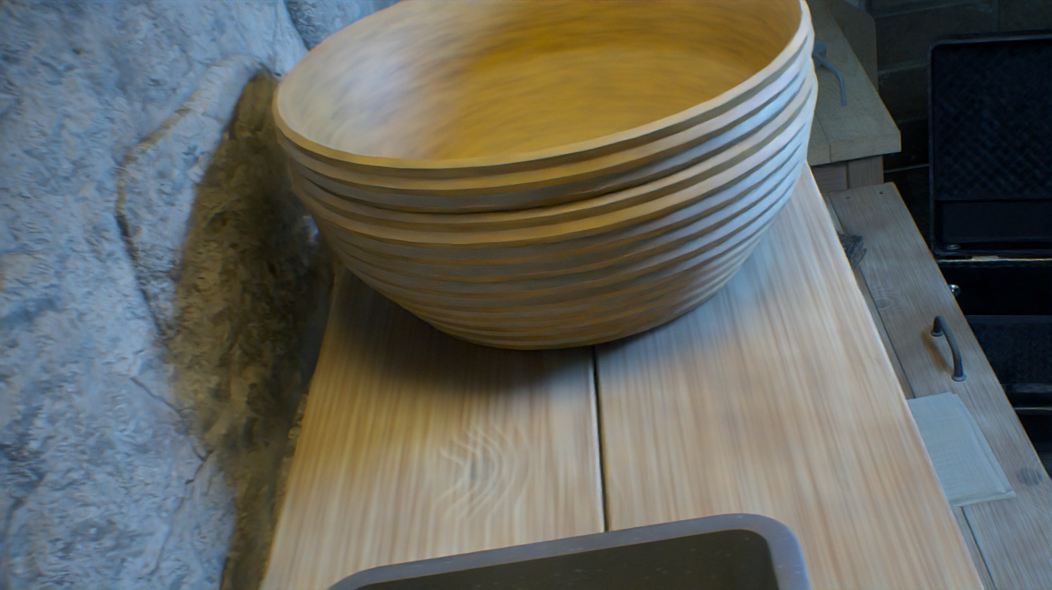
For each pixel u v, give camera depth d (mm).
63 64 429
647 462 496
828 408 507
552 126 672
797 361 536
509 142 668
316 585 467
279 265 635
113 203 447
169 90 521
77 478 381
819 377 525
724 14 628
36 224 389
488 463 511
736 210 519
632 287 517
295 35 739
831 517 455
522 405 540
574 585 357
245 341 569
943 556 431
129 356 442
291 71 589
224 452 518
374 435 538
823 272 591
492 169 477
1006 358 3188
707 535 352
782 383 525
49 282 384
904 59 4035
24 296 365
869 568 432
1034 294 3361
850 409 504
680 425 512
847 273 587
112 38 476
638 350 561
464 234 495
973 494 1659
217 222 544
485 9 664
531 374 558
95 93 450
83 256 418
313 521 497
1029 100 3216
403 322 611
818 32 2866
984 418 1795
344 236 533
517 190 482
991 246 3385
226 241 553
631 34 664
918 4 3953
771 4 593
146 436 446
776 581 333
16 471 348
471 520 484
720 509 467
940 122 3296
